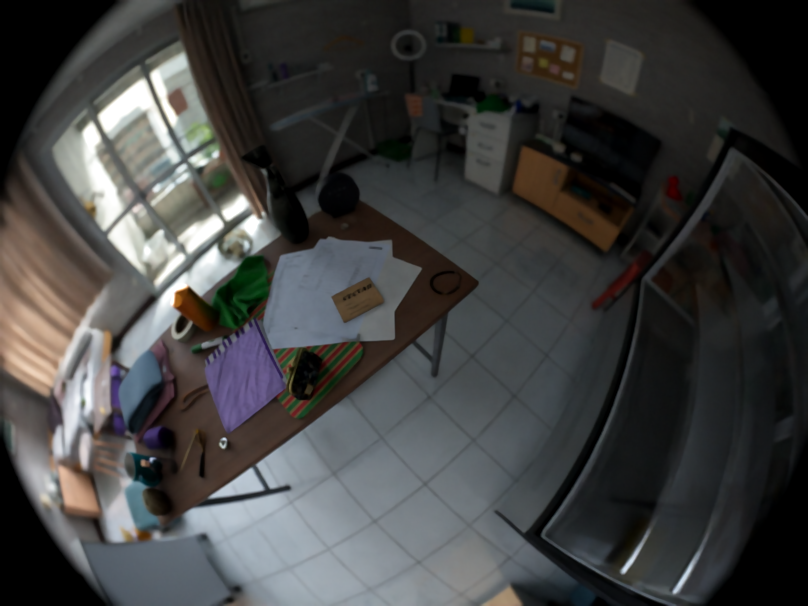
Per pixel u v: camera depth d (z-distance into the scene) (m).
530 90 1.313
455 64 1.556
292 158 1.920
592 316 1.248
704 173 0.584
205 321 0.495
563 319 1.258
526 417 1.006
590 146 1.189
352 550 0.716
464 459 0.938
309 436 1.028
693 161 0.619
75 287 0.696
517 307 1.325
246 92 1.064
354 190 0.653
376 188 2.070
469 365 1.174
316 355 0.452
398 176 2.167
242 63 0.930
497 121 1.352
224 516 0.745
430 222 1.751
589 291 1.344
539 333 1.229
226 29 0.534
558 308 1.299
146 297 1.527
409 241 0.621
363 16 1.101
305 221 0.616
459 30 1.150
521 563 0.605
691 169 0.670
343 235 0.655
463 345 1.233
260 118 1.422
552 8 0.544
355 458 0.970
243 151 1.404
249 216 2.084
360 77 1.650
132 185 0.923
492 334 1.252
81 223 0.615
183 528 0.625
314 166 2.145
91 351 0.898
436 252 0.595
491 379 1.126
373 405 1.103
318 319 0.510
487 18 0.941
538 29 0.790
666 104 0.534
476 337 1.250
